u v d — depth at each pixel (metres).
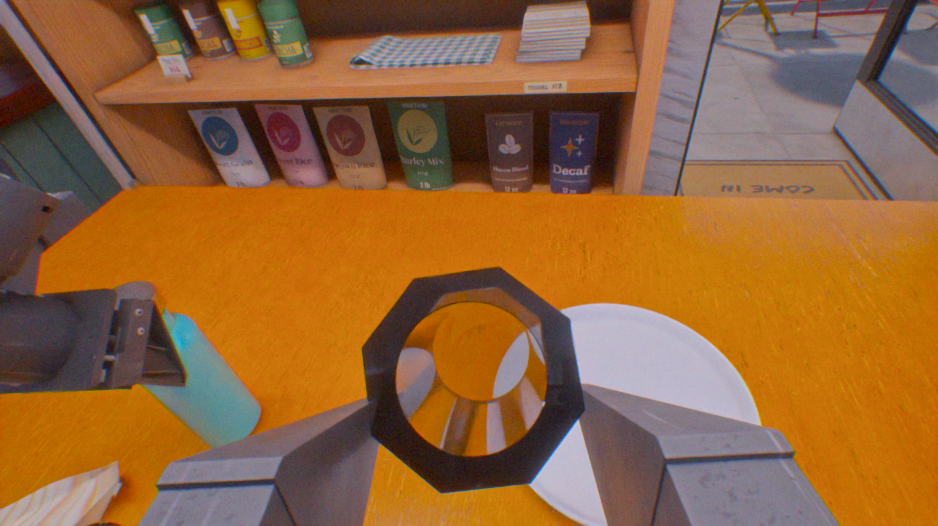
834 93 2.413
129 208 0.947
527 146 1.082
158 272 0.775
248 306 0.688
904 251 0.620
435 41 0.993
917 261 0.605
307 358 0.602
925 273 0.589
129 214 0.929
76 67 0.985
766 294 0.593
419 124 1.111
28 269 0.318
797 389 0.494
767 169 1.974
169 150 1.221
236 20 0.997
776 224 0.689
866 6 3.305
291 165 1.265
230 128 1.223
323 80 0.908
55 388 0.320
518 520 0.430
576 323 0.582
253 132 1.406
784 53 2.862
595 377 0.523
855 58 2.694
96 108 1.041
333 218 0.835
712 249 0.665
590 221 0.744
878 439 0.447
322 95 0.901
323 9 1.104
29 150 1.033
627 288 0.628
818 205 0.709
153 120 1.170
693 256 0.659
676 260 0.657
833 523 0.078
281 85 0.914
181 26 1.214
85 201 1.158
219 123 1.221
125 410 0.574
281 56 0.968
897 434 0.448
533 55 0.843
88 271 0.800
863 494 0.413
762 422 0.472
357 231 0.797
